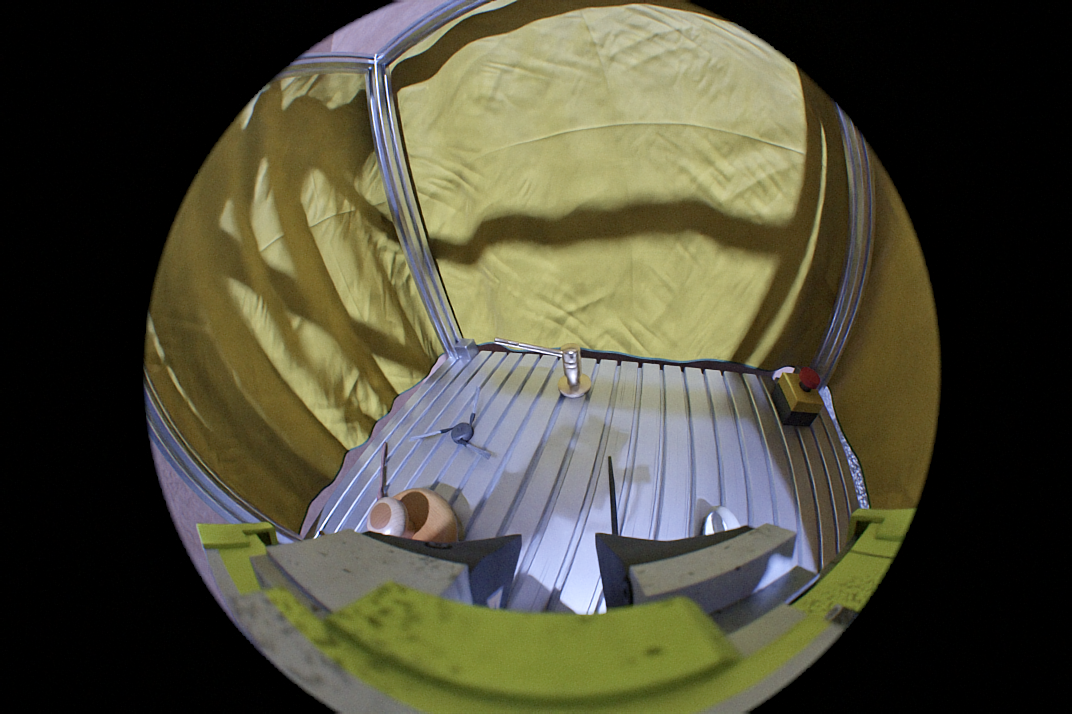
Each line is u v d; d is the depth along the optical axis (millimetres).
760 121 83
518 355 496
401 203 309
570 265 366
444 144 270
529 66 138
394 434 366
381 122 187
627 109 162
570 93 166
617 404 340
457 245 413
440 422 374
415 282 423
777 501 155
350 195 250
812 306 214
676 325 346
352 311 329
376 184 287
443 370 505
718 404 293
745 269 247
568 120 201
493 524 227
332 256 262
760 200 170
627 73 116
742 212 197
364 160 238
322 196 197
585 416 334
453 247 415
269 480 171
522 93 180
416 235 371
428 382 478
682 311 327
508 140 241
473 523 240
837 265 139
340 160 196
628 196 254
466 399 411
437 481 288
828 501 109
